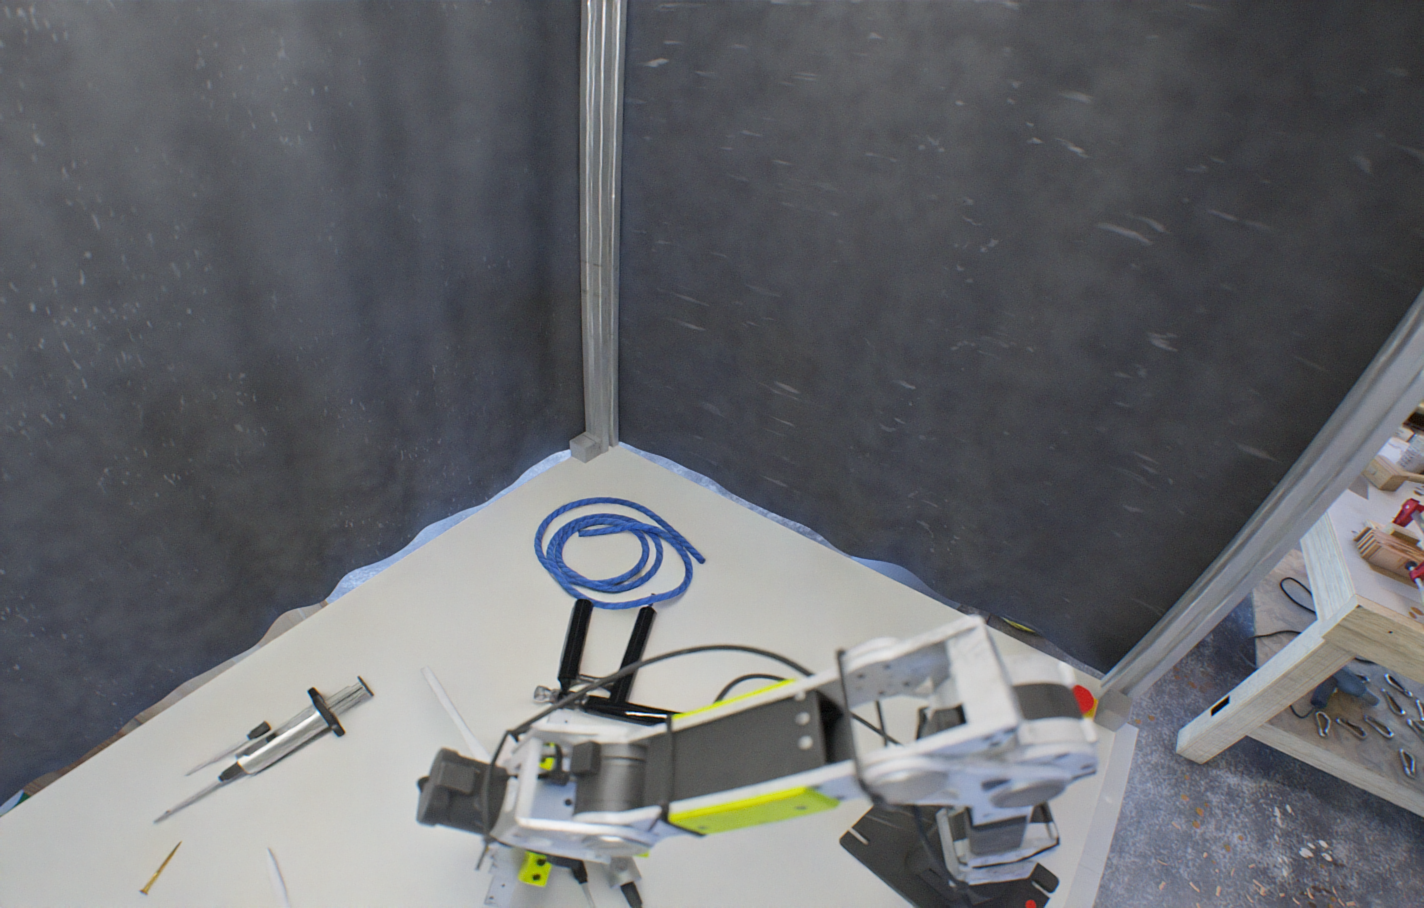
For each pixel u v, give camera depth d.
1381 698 1.277
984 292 0.604
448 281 0.716
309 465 0.679
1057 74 0.444
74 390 0.419
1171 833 1.246
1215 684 1.626
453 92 0.585
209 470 0.573
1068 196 0.499
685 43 0.633
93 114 0.342
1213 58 0.362
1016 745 0.266
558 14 0.623
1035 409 0.628
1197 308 0.480
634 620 0.786
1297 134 0.359
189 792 0.521
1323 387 0.430
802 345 0.778
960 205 0.557
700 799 0.301
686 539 0.912
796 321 0.764
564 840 0.334
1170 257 0.469
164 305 0.460
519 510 0.938
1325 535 1.175
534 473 2.310
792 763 0.287
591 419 1.034
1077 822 0.566
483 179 0.670
